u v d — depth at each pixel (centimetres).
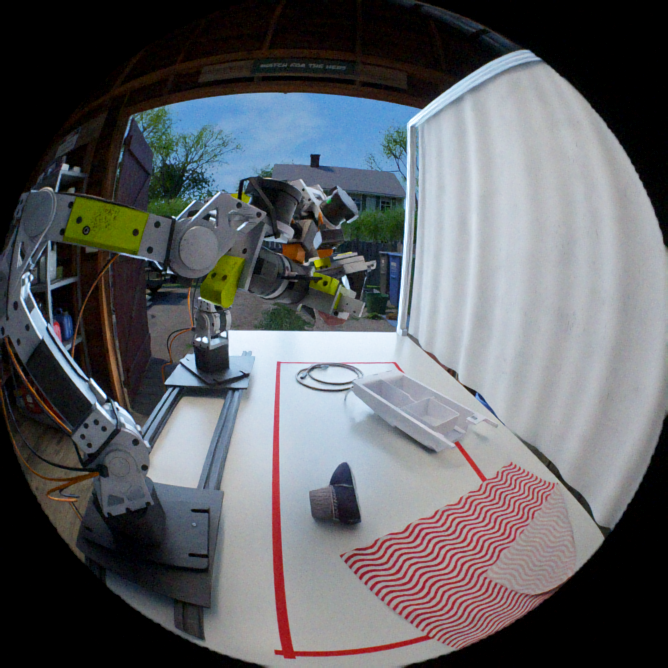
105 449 23.7
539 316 60.6
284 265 38.6
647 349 28.4
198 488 42.1
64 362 22.2
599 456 37.8
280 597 27.8
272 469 54.3
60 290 159.9
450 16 108.7
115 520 24.5
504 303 75.2
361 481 52.6
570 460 45.7
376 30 139.4
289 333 138.3
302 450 60.9
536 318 61.6
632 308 33.0
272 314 506.1
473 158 82.6
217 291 31.7
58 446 129.5
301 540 38.6
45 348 18.0
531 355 63.1
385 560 34.9
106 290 164.9
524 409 64.0
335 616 25.1
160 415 61.6
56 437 136.9
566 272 51.6
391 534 40.0
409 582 30.5
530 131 52.4
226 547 35.1
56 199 15.8
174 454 54.1
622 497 24.1
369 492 49.7
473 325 89.8
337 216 59.0
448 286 106.7
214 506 39.0
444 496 47.9
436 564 33.1
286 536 39.1
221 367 84.9
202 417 68.9
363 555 36.0
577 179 42.6
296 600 27.6
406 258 136.2
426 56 150.8
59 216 16.7
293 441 63.7
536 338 61.6
